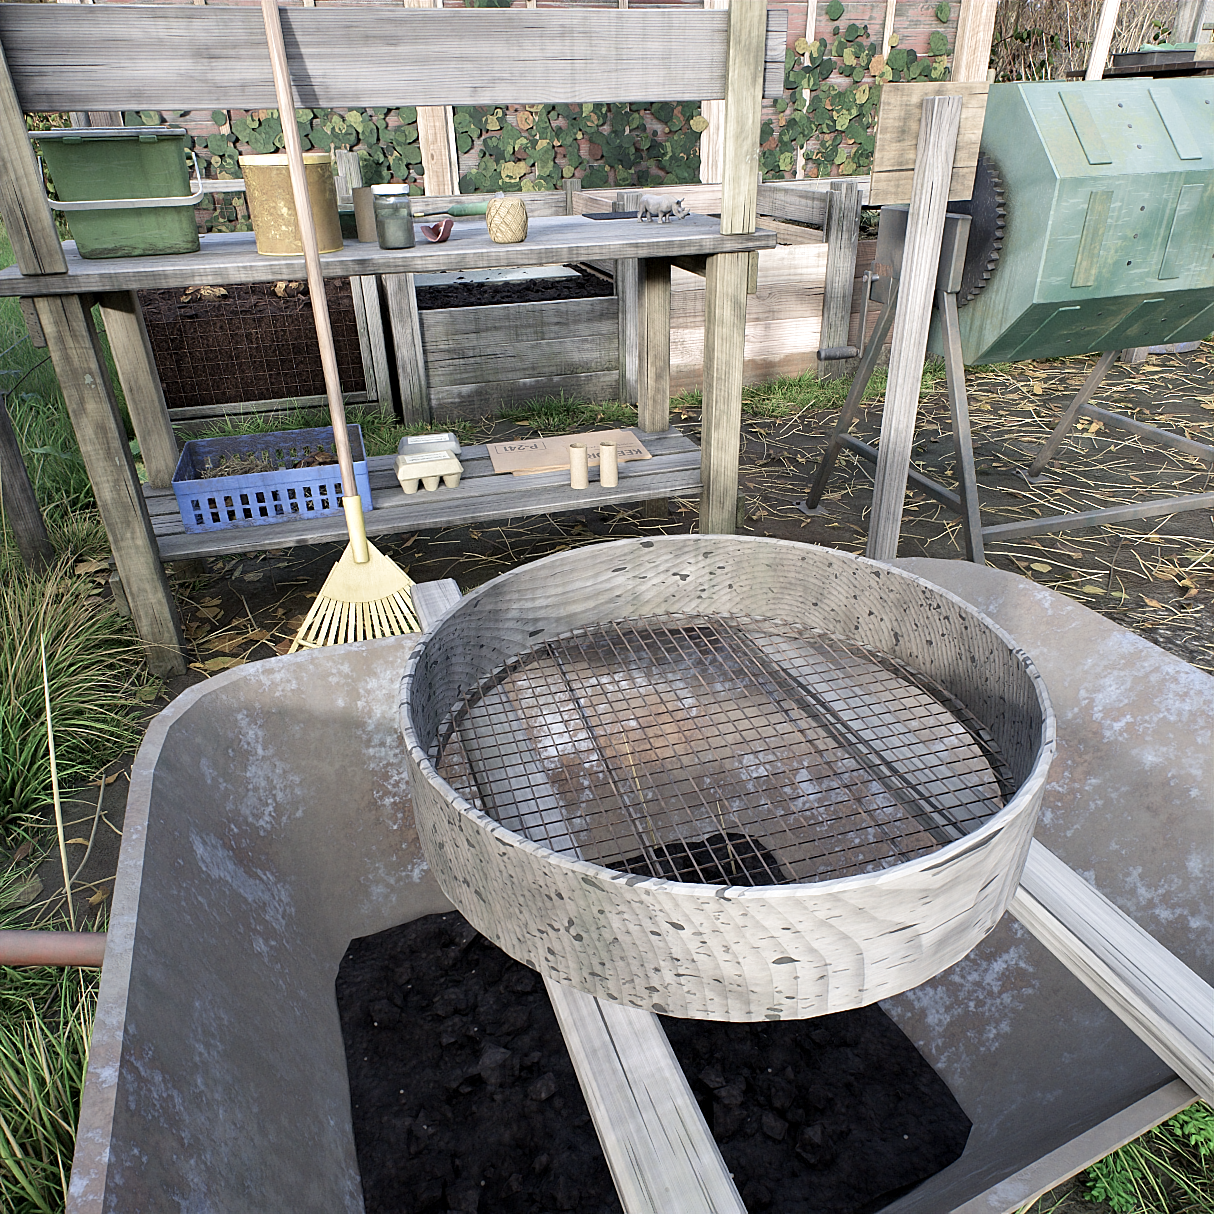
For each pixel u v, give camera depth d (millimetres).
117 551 1789
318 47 1517
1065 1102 599
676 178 4382
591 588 752
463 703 669
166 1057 500
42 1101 1020
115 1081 453
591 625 767
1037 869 528
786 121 4429
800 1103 668
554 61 1624
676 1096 411
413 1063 697
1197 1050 426
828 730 673
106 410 1671
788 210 4015
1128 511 2064
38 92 1442
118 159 1640
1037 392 3662
